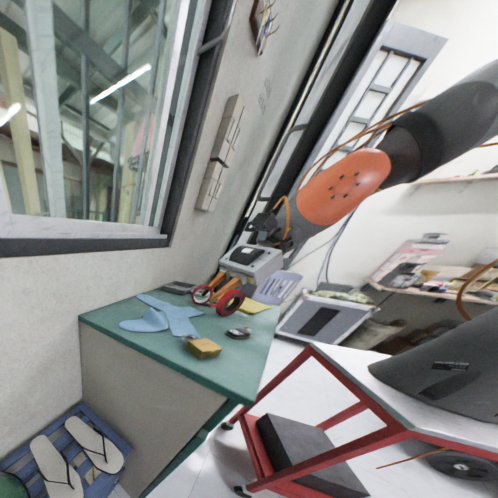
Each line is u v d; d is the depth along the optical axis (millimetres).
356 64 458
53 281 373
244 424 965
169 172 523
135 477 685
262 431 892
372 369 539
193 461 982
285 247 438
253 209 1022
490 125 295
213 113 473
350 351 642
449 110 304
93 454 527
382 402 451
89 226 391
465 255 1517
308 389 1477
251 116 617
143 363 372
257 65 507
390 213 1668
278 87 653
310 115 599
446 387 430
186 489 873
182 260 787
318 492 702
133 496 803
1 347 361
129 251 501
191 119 463
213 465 968
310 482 693
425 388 449
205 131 485
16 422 510
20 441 571
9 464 512
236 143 576
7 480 417
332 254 1995
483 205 1396
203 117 464
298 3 504
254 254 444
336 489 661
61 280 386
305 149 558
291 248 441
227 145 548
